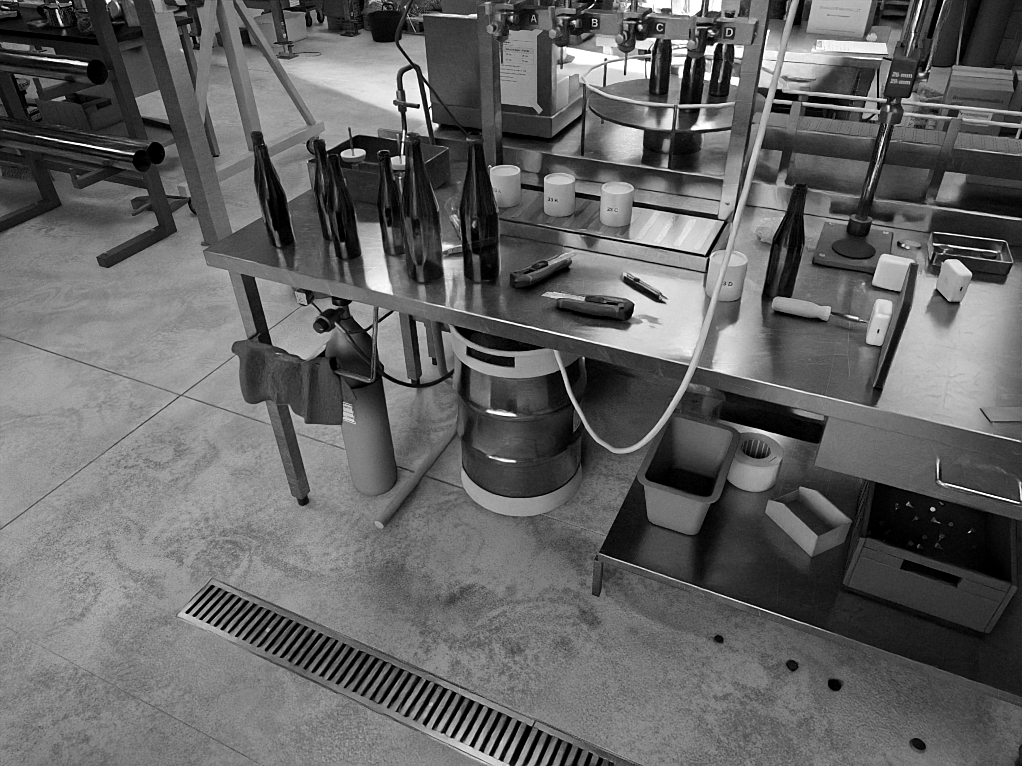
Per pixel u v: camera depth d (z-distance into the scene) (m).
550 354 1.848
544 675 1.760
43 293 3.311
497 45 1.720
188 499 2.255
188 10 6.915
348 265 1.634
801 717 1.664
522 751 1.616
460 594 1.952
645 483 1.761
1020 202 1.828
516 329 1.432
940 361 1.297
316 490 2.275
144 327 3.061
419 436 2.469
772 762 1.585
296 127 5.137
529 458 2.036
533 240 1.715
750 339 1.365
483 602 1.931
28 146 3.517
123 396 2.682
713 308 1.298
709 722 1.659
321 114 5.367
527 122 2.247
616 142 2.241
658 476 1.913
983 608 1.554
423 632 1.862
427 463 2.291
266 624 1.897
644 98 2.164
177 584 1.998
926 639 1.590
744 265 1.437
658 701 1.701
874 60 3.175
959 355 1.310
